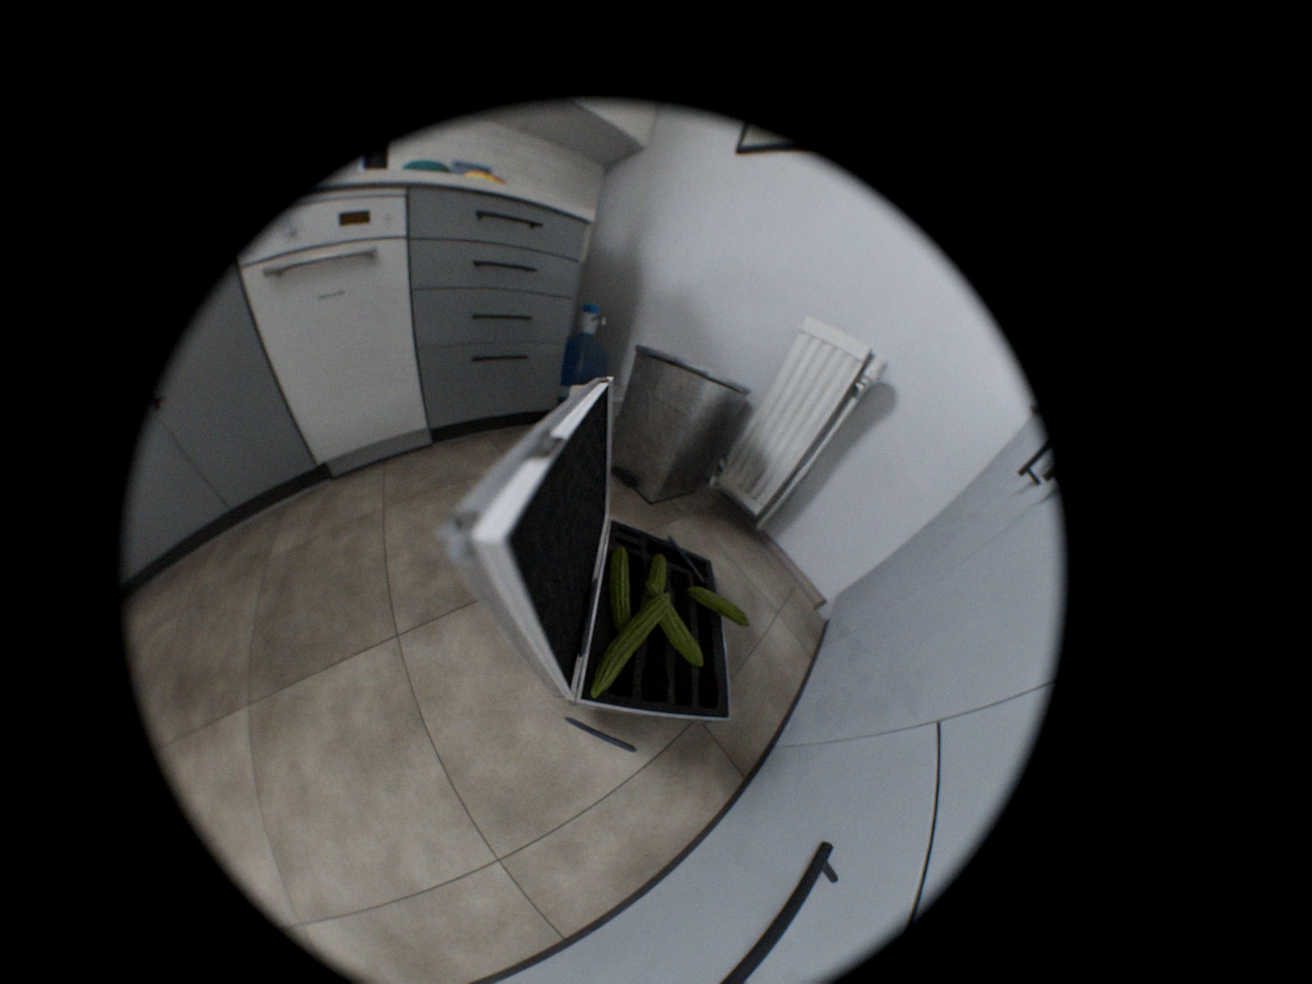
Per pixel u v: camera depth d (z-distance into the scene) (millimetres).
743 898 92
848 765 149
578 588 319
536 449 114
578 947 95
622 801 305
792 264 251
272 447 333
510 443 878
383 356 414
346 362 354
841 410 394
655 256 504
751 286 376
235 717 155
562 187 336
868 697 202
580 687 323
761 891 89
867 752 139
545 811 277
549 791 299
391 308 323
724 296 456
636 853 247
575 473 202
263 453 319
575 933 142
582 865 227
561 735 361
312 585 382
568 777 319
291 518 463
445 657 394
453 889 160
